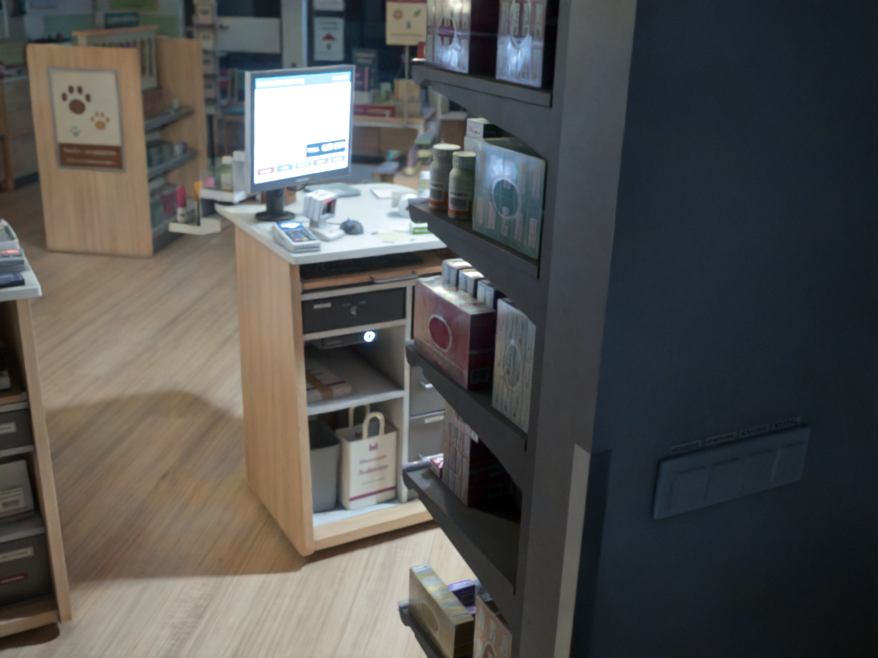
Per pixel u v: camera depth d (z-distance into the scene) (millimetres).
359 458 3041
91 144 5838
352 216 2980
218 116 9455
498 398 1301
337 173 2895
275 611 2730
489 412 1303
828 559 1379
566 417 1123
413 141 9353
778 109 1044
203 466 3521
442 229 1356
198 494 3330
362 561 2980
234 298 5358
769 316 1148
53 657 2512
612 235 997
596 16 973
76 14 9383
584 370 1076
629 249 1013
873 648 1523
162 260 6019
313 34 9602
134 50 5597
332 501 3081
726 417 1173
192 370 4368
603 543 1147
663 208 1016
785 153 1071
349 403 2914
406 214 2975
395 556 3011
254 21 9696
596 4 970
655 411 1113
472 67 1258
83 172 5911
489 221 1258
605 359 1050
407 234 2791
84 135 5824
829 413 1265
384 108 6885
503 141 1254
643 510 1160
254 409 3146
